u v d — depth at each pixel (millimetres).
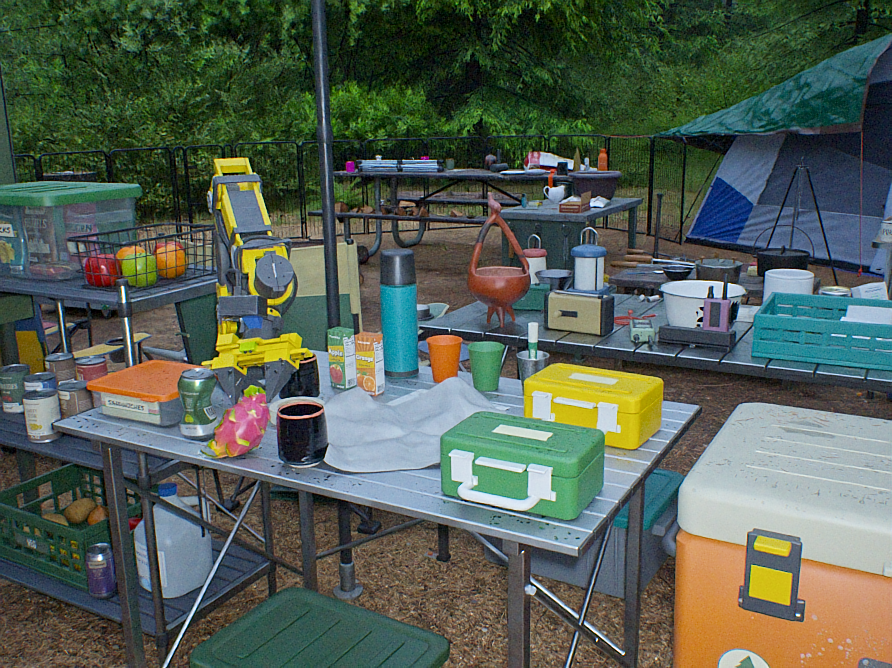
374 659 1723
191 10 12371
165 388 1586
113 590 2108
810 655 1104
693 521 1139
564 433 1251
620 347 2111
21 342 3119
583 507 1203
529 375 1691
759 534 1079
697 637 1176
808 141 7271
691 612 1172
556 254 4465
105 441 1538
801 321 1943
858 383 1879
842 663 1086
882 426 1327
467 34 12619
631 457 1393
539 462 1178
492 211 2285
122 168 11119
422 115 12024
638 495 1677
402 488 1298
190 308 2615
